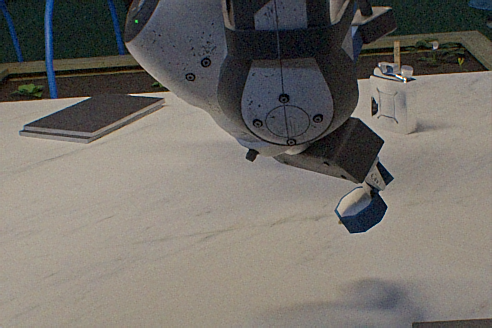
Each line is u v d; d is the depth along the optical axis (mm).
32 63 2833
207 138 1329
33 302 835
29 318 804
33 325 790
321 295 806
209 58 585
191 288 839
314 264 872
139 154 1274
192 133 1361
